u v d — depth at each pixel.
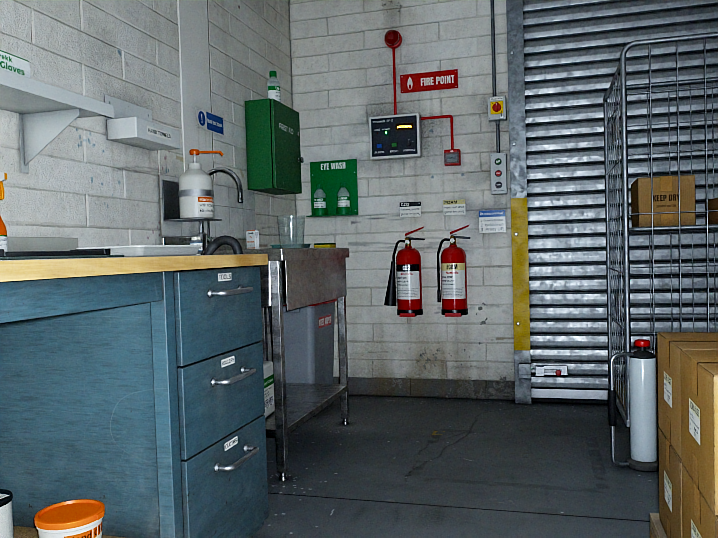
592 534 1.995
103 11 2.329
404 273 3.765
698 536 1.289
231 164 3.272
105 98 2.325
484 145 3.783
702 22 3.407
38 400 1.644
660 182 2.861
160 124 2.667
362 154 3.979
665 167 3.476
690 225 2.629
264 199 3.651
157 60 2.656
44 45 2.047
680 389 1.448
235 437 1.785
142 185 2.538
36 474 1.655
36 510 1.659
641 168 3.508
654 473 2.508
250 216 3.444
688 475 1.376
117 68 2.402
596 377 3.617
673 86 3.452
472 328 3.843
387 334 3.983
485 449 2.875
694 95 3.428
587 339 3.617
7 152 1.898
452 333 3.876
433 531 2.052
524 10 3.639
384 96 3.928
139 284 1.405
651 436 2.536
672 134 3.461
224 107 3.211
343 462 2.756
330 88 4.017
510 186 3.670
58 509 1.475
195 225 2.897
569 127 3.598
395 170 3.929
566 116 3.600
